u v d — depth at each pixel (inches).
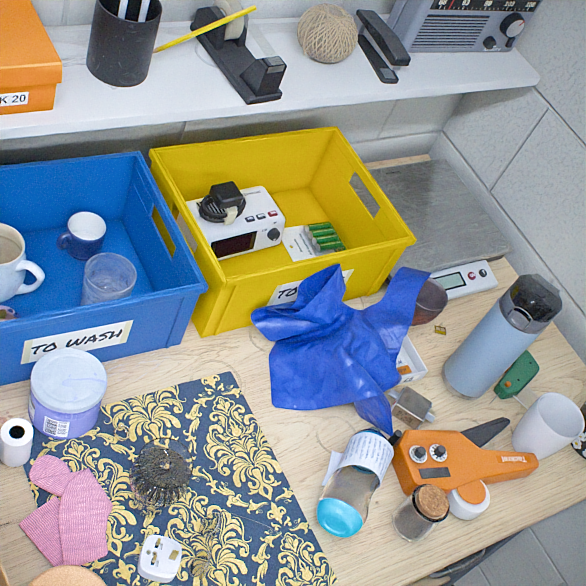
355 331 49.53
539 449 51.60
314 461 48.40
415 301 54.71
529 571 71.06
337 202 59.65
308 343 50.80
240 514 44.71
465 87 52.92
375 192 55.82
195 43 46.59
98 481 43.51
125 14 42.52
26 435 41.39
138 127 52.70
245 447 47.39
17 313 45.59
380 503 48.06
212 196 53.13
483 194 67.06
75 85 41.46
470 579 77.93
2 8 38.73
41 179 48.62
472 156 67.27
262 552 43.83
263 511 45.31
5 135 38.60
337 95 47.74
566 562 67.25
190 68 45.09
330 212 60.61
